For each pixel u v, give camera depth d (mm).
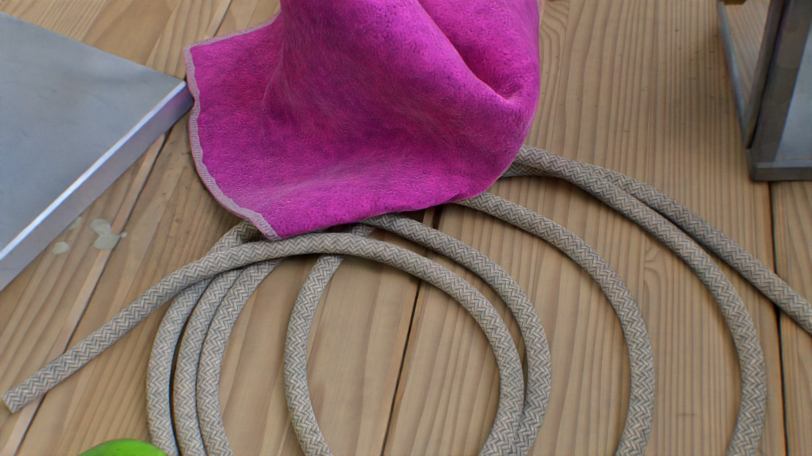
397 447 350
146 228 433
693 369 356
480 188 399
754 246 389
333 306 394
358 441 353
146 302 389
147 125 457
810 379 348
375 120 415
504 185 425
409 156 415
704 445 337
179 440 354
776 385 350
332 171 428
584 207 412
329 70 403
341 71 399
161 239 428
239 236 404
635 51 471
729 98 443
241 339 388
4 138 457
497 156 389
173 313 389
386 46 376
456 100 376
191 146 464
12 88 481
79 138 451
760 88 377
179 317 389
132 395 377
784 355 358
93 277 421
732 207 403
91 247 430
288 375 365
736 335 356
